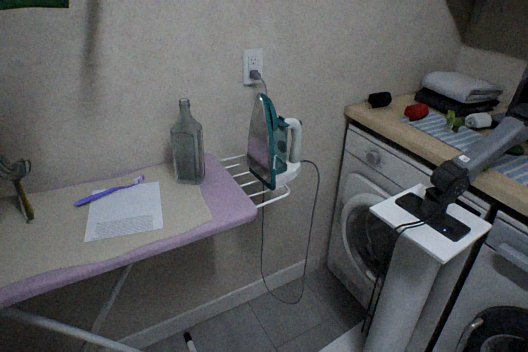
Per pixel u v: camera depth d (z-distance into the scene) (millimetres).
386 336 1110
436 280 1201
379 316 1116
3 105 817
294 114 1287
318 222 1668
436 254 811
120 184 934
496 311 1003
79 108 906
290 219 1551
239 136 1205
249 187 1337
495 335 1003
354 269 1562
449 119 1190
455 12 1491
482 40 1529
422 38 1457
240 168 1272
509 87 1474
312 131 1375
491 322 1000
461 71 1646
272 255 1601
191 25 957
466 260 1085
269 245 1557
